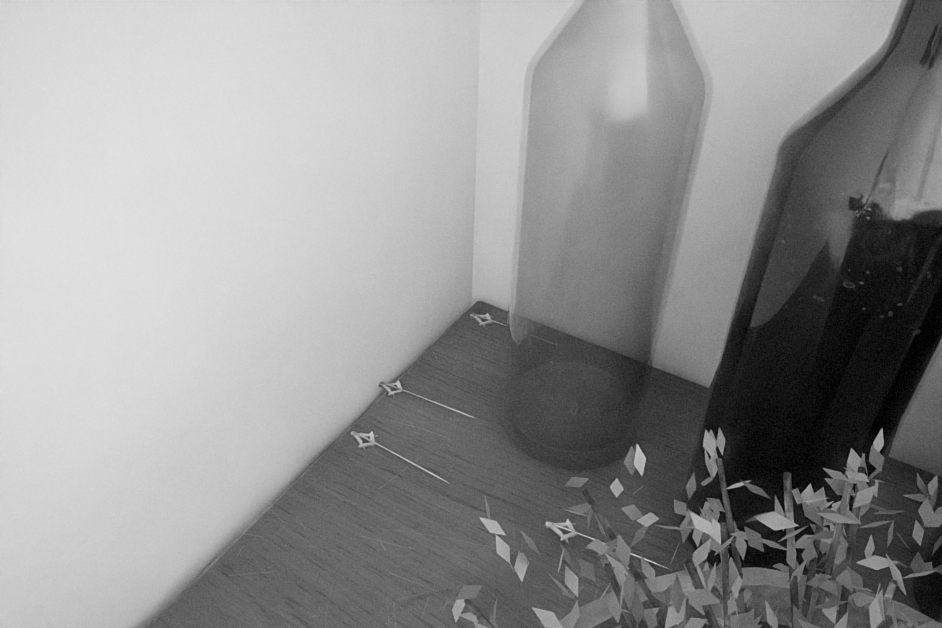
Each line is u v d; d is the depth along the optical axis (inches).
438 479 16.32
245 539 15.10
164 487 13.43
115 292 11.14
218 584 14.36
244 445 14.96
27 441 10.72
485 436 17.25
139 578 13.67
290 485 16.14
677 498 16.10
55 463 11.26
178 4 10.40
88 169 10.10
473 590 7.08
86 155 10.01
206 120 11.48
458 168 18.37
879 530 15.63
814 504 7.27
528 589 14.44
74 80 9.52
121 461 12.36
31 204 9.59
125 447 12.33
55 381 10.78
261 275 13.70
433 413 17.74
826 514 7.10
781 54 14.27
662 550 15.15
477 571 14.70
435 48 15.87
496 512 15.72
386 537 15.21
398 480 16.27
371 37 14.04
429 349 19.39
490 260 20.41
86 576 12.56
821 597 7.29
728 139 15.58
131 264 11.21
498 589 14.42
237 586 14.33
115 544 12.88
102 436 11.84
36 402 10.63
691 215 16.84
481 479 16.35
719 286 17.39
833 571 7.62
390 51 14.65
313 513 15.59
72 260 10.36
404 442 17.06
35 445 10.86
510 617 14.01
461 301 20.98
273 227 13.54
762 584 8.69
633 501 16.01
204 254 12.36
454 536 15.27
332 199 14.68
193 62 10.93
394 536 15.23
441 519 15.56
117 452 12.22
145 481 12.98
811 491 8.26
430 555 14.93
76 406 11.23
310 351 15.77
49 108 9.37
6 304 9.76
